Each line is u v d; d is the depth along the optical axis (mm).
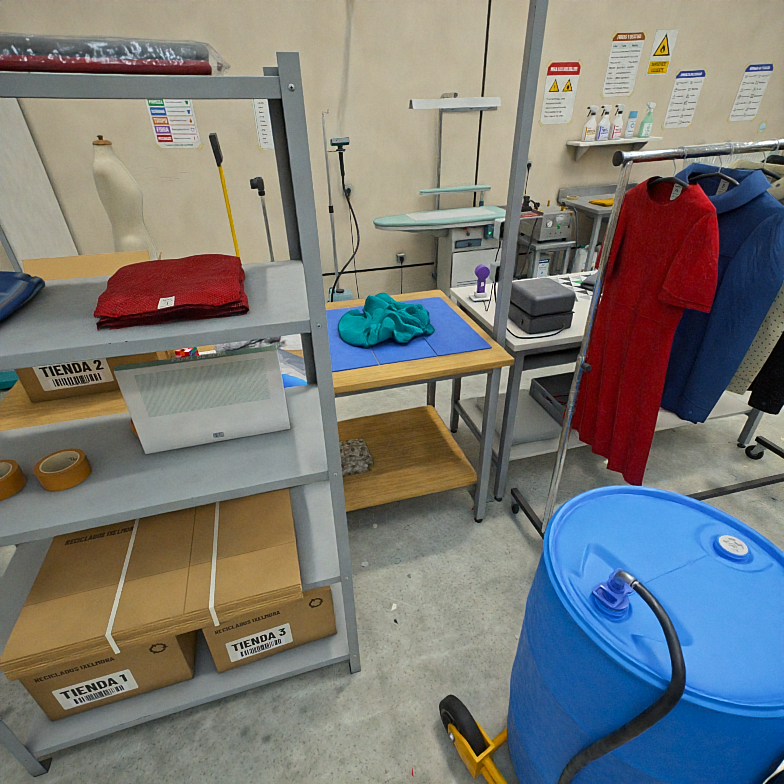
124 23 3068
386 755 1485
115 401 1570
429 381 1759
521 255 4648
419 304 2118
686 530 1055
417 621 1847
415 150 3896
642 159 1277
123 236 3080
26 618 1238
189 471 1199
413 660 1723
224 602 1256
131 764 1489
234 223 3803
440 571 2036
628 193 1491
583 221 4646
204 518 1507
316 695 1632
